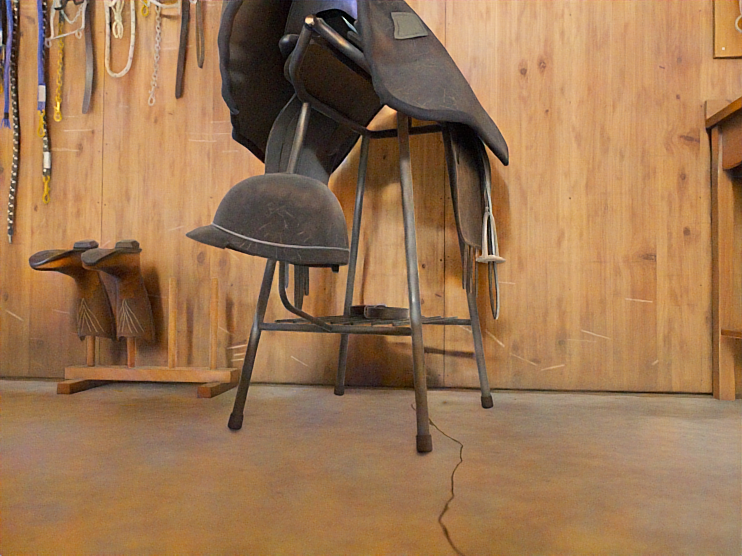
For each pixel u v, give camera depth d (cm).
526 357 198.6
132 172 216.0
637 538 80.6
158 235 214.3
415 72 123.1
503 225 200.6
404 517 87.5
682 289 193.7
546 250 198.8
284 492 98.0
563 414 162.5
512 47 201.7
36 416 155.4
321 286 207.1
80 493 96.9
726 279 185.8
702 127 194.2
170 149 214.6
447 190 203.0
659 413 164.8
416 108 121.8
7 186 221.3
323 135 172.3
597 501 94.8
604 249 196.7
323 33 128.7
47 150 217.5
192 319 212.0
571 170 198.5
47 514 87.8
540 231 199.2
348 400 181.2
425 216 203.6
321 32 128.8
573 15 199.7
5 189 221.4
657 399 186.5
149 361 213.4
